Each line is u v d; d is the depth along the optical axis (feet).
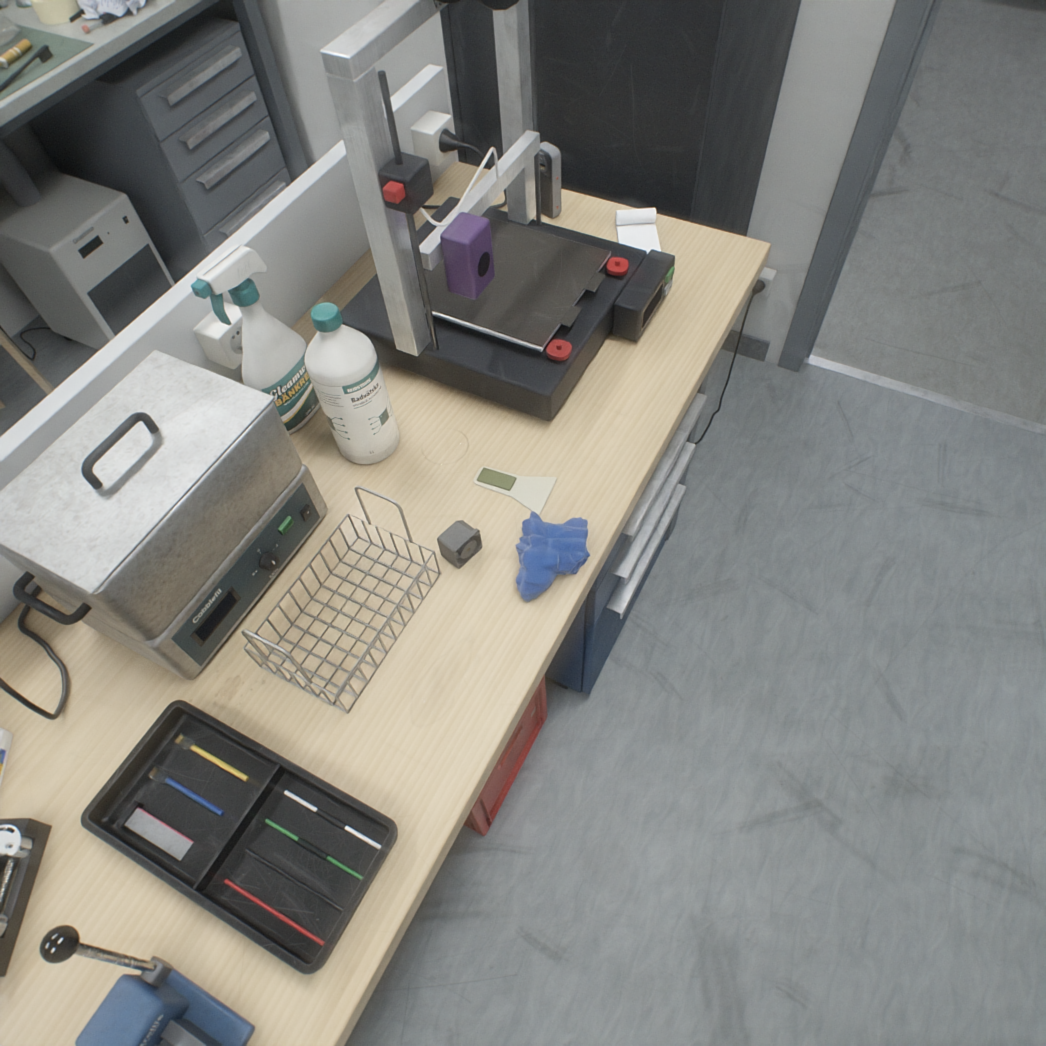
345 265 4.101
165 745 2.686
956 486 6.731
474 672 2.804
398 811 2.539
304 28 7.197
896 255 8.505
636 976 4.767
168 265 8.394
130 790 2.603
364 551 3.111
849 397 7.363
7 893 2.449
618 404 3.509
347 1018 2.222
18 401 7.812
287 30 7.306
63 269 6.919
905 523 6.539
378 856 2.372
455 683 2.783
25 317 8.430
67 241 6.847
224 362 3.416
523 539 3.035
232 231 7.787
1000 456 6.894
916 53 5.234
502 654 2.839
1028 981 4.667
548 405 3.311
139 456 2.472
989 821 5.184
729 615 6.124
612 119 4.271
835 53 5.284
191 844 2.493
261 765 2.632
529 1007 4.699
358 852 2.461
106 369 2.999
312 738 2.691
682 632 6.058
